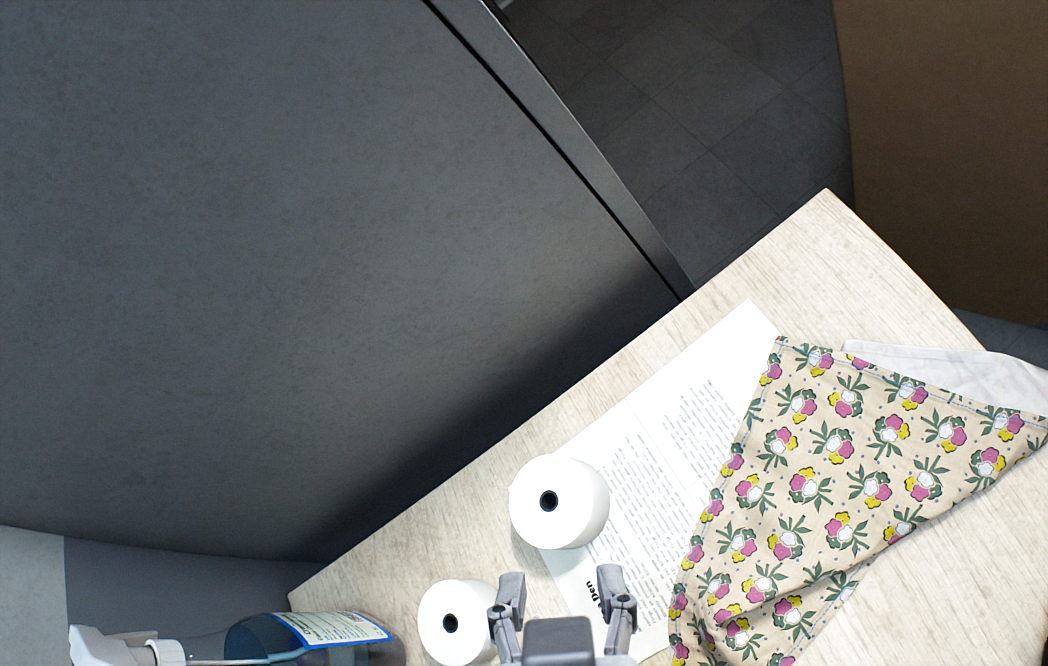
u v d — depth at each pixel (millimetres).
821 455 325
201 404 338
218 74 199
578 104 1820
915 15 472
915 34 496
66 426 293
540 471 398
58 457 307
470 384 457
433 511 475
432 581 452
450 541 456
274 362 341
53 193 195
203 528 451
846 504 309
